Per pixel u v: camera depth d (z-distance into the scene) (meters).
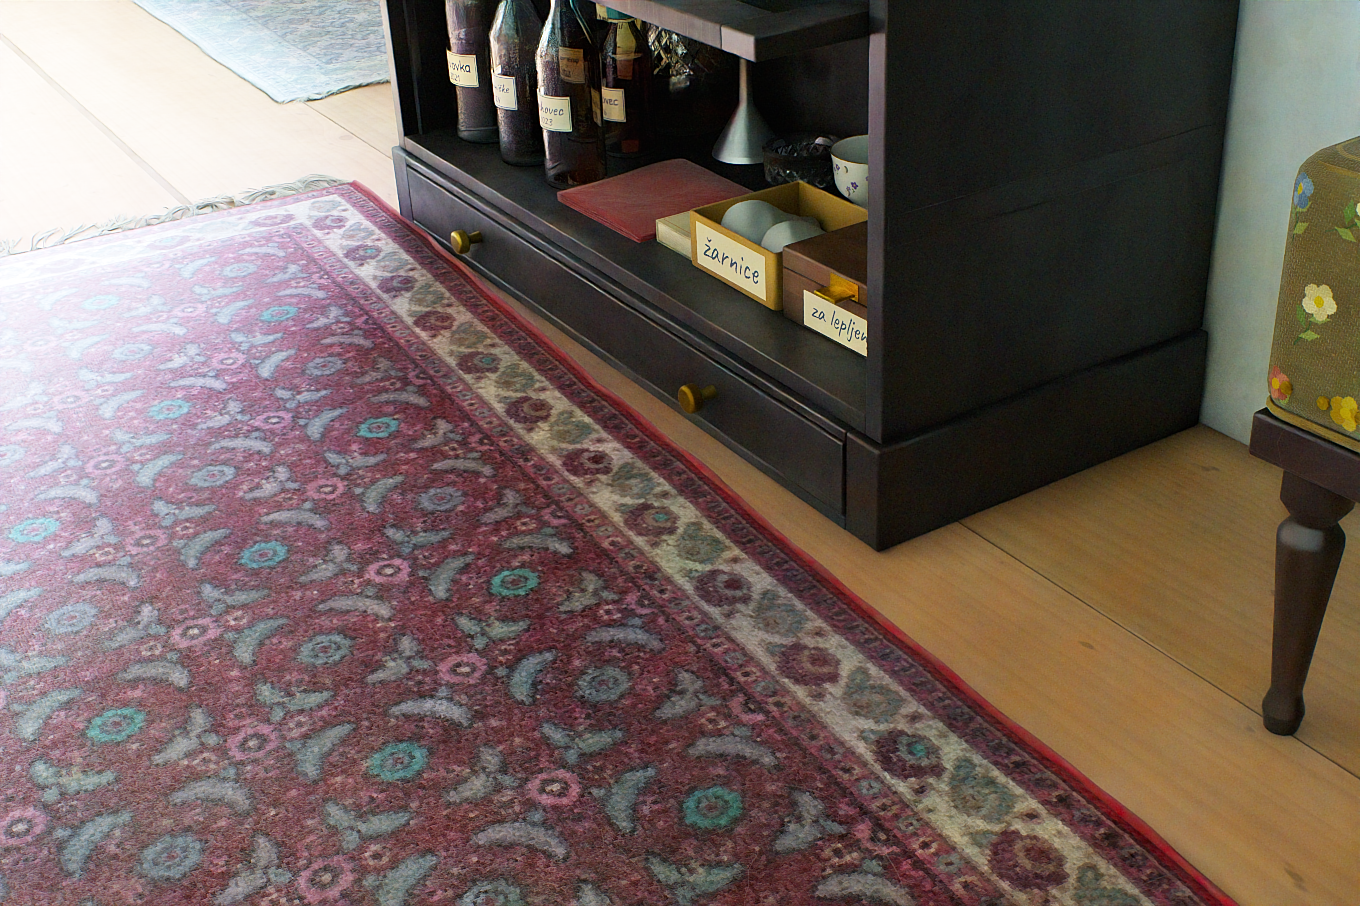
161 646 1.239
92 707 1.177
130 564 1.343
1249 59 1.322
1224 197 1.385
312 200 2.080
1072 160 1.271
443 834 1.041
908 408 1.282
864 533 1.324
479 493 1.418
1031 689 1.156
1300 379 0.964
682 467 1.438
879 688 1.155
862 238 1.432
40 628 1.268
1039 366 1.344
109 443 1.529
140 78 2.631
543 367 1.622
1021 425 1.348
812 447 1.351
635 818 1.050
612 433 1.500
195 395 1.609
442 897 0.992
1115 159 1.295
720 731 1.122
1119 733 1.110
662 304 1.521
